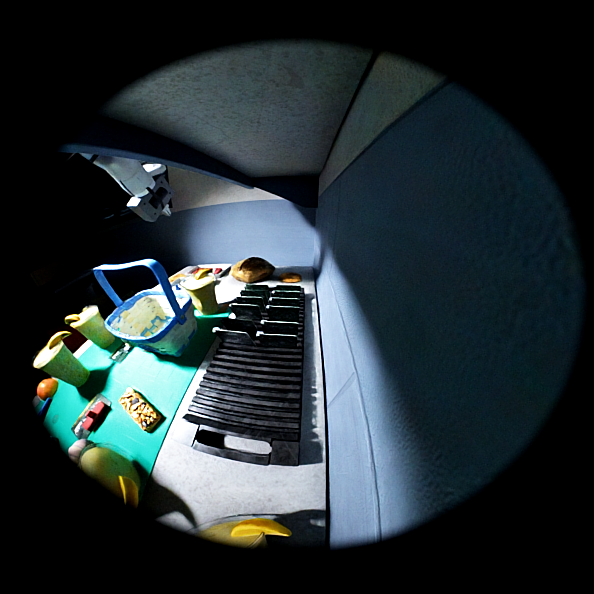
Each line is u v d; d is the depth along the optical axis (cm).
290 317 34.1
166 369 24.0
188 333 29.3
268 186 45.9
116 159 12.0
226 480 9.5
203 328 35.9
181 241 77.9
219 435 15.3
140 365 23.3
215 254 83.2
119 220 67.3
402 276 6.9
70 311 78.8
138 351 26.4
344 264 18.6
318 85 5.4
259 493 8.4
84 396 12.3
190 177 55.9
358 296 13.4
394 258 7.6
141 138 7.4
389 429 5.4
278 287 39.9
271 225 72.8
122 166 13.9
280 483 9.9
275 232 75.0
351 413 10.9
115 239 74.1
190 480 8.2
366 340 10.9
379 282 9.5
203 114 8.1
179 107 5.8
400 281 7.1
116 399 15.1
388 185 7.1
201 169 20.1
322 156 25.0
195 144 14.8
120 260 85.3
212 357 28.6
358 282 13.5
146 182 21.2
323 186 38.0
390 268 8.1
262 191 62.4
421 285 5.5
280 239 77.2
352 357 13.5
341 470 8.7
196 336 33.2
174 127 8.9
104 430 9.3
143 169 18.8
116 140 5.1
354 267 14.7
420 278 5.6
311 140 17.7
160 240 77.0
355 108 7.9
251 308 32.0
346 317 16.8
